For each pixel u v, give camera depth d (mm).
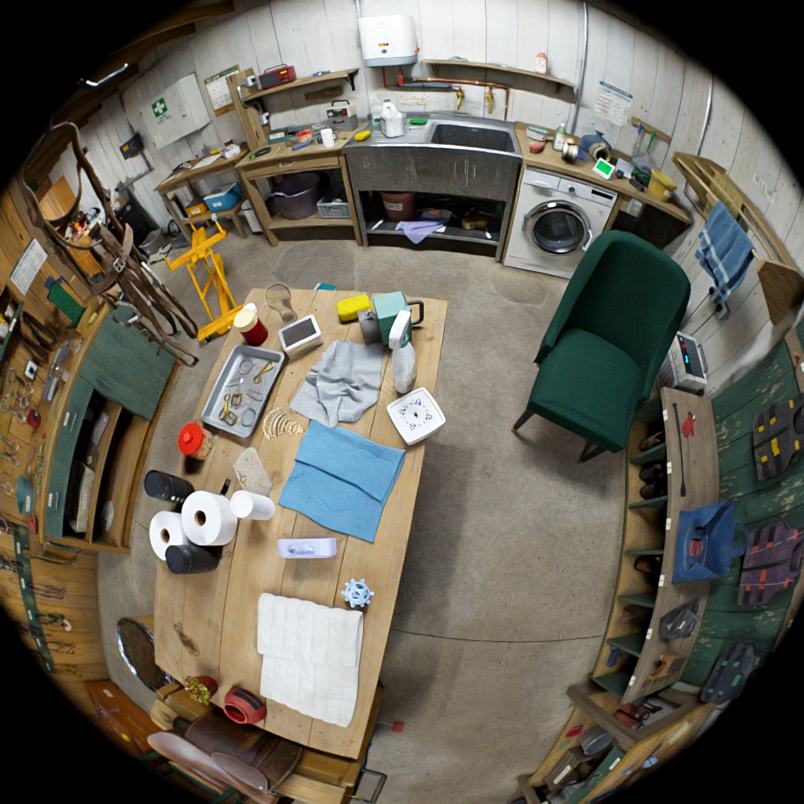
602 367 1174
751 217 523
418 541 1419
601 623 1121
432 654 1169
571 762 474
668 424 1079
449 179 1548
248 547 708
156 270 2540
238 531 726
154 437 1726
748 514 630
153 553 1395
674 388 1242
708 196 769
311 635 593
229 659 562
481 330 1876
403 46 919
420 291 2030
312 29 837
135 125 1224
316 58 1114
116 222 295
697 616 663
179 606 623
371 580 668
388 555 692
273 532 725
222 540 673
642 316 1057
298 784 285
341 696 522
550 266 1964
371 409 847
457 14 690
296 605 620
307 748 506
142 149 1569
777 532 349
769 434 542
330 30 869
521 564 1328
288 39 895
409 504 740
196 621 607
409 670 1135
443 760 809
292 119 1641
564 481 1476
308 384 888
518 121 1439
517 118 1428
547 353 1266
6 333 485
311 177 2096
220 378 888
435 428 782
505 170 1399
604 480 1451
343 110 1423
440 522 1450
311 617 612
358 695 530
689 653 570
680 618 637
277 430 836
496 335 1856
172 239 2774
